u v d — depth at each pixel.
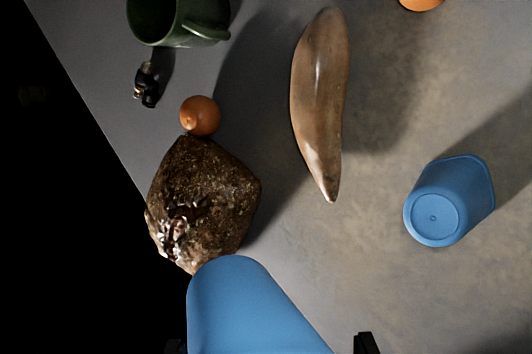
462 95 0.397
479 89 0.388
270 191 0.535
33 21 1.490
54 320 2.413
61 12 0.700
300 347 0.169
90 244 2.062
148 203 0.543
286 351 0.164
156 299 1.860
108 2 0.634
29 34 1.527
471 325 0.429
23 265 2.500
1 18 1.395
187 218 0.507
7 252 2.590
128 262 1.921
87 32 0.672
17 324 2.569
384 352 0.488
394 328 0.476
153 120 0.624
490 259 0.408
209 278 0.224
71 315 2.293
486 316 0.419
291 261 0.536
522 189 0.383
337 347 0.522
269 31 0.495
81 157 1.974
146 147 0.643
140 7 0.497
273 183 0.530
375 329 0.489
